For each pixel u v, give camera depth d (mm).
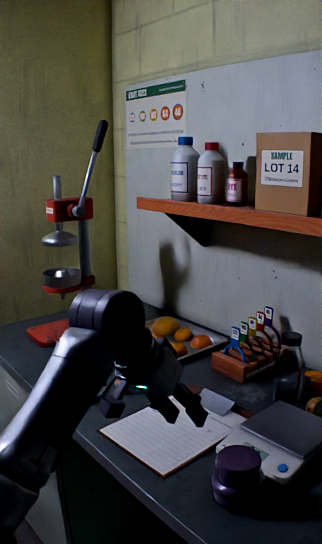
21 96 1611
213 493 764
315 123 1123
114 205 1978
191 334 1490
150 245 1789
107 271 2027
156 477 835
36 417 442
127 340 513
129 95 1725
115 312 498
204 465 868
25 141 1662
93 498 1320
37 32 1587
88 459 1275
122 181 1904
